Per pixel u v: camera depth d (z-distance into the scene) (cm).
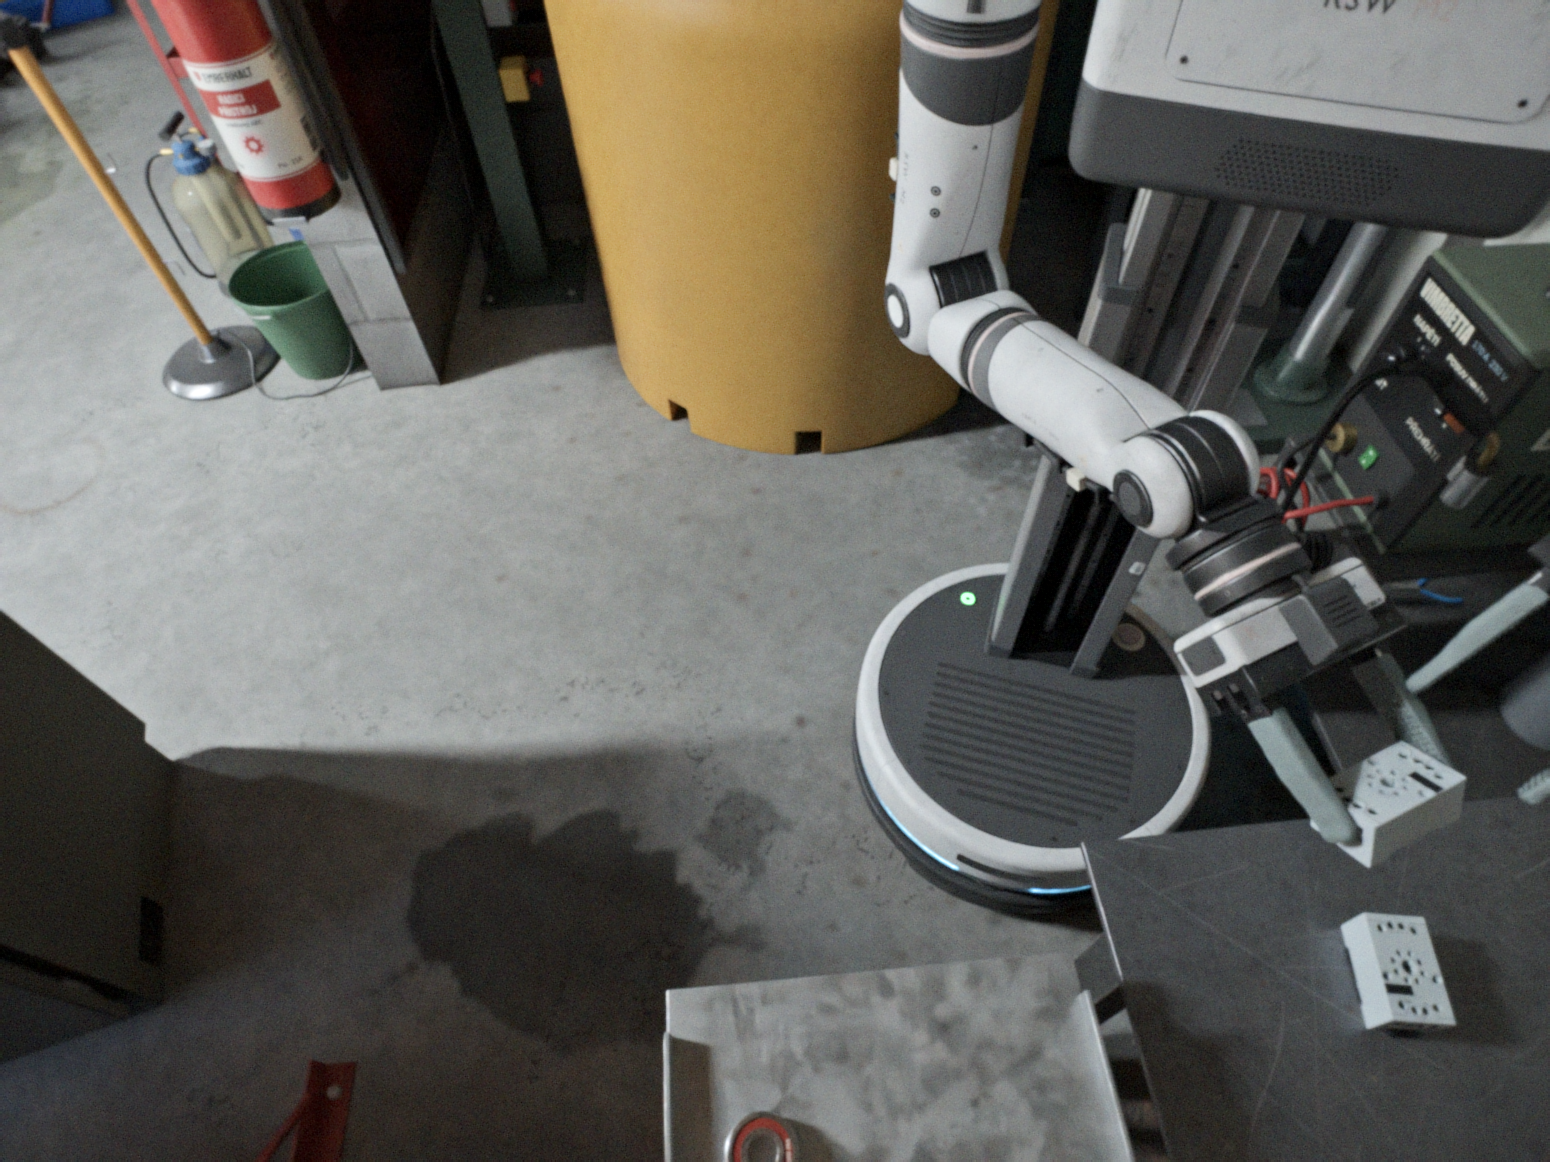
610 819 148.9
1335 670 147.2
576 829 148.1
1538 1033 53.4
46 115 313.7
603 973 134.2
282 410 213.0
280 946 137.6
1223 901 58.9
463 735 159.1
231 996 133.2
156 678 167.9
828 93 135.0
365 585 180.1
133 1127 122.7
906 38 58.0
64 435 210.0
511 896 141.6
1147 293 84.1
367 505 193.4
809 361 177.2
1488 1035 53.4
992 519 186.5
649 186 156.5
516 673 166.7
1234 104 50.6
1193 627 169.0
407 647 170.8
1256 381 201.7
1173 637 167.8
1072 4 215.7
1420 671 45.1
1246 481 50.9
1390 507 125.7
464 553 184.5
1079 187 263.9
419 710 162.4
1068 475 61.9
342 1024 130.6
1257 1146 50.4
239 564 184.3
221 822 150.1
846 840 145.8
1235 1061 53.1
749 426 193.9
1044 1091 49.1
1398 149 49.7
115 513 194.1
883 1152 47.5
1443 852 60.4
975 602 142.0
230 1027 130.6
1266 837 61.4
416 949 136.9
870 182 147.9
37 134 305.2
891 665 135.4
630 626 172.5
